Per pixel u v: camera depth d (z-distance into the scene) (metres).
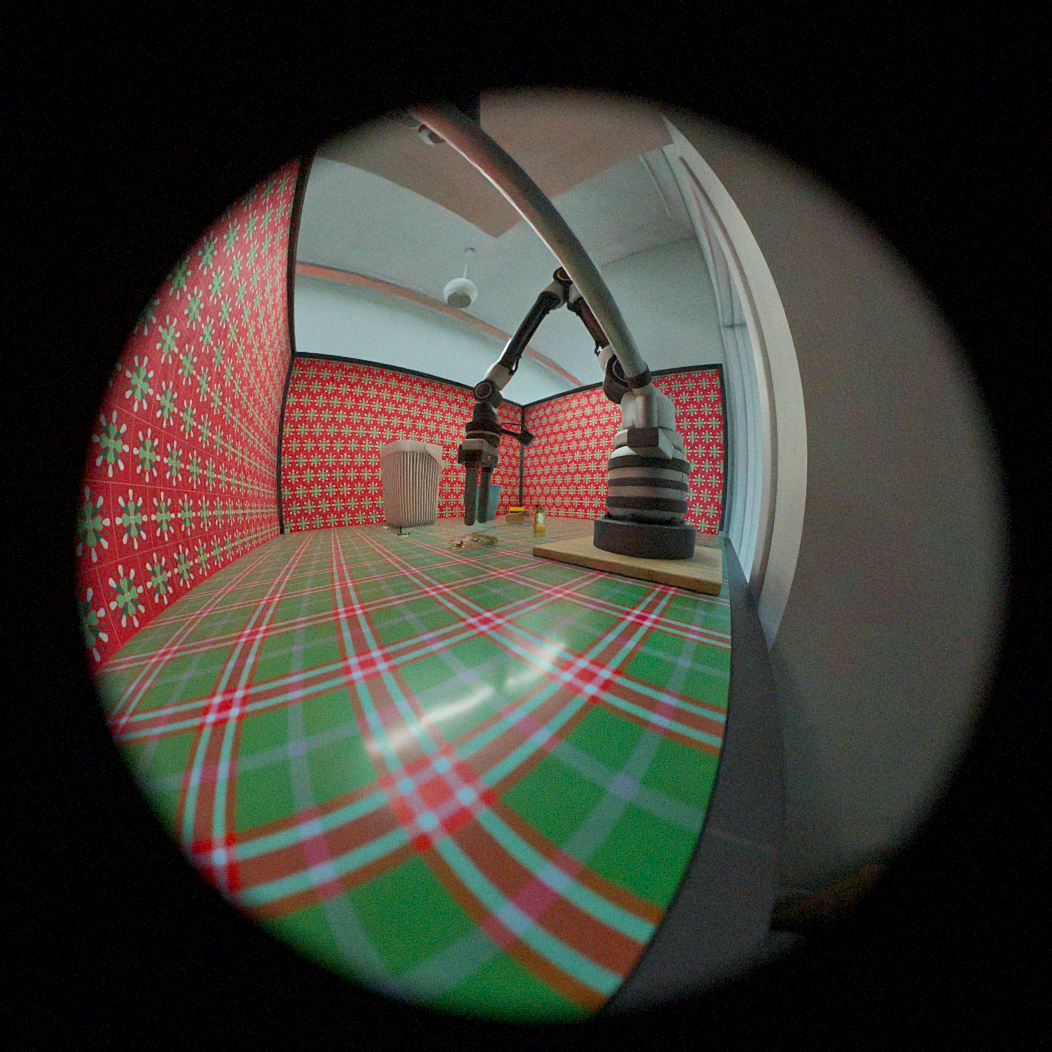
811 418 0.127
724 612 0.174
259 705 0.051
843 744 0.104
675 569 0.255
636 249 0.792
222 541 0.203
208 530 0.159
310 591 0.179
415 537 0.545
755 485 0.826
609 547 0.342
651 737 0.071
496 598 0.206
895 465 0.072
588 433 1.250
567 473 1.390
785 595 0.181
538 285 1.315
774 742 0.054
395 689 0.089
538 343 2.243
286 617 0.125
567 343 2.223
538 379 2.663
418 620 0.157
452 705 0.086
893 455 0.071
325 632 0.120
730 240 0.138
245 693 0.051
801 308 0.087
